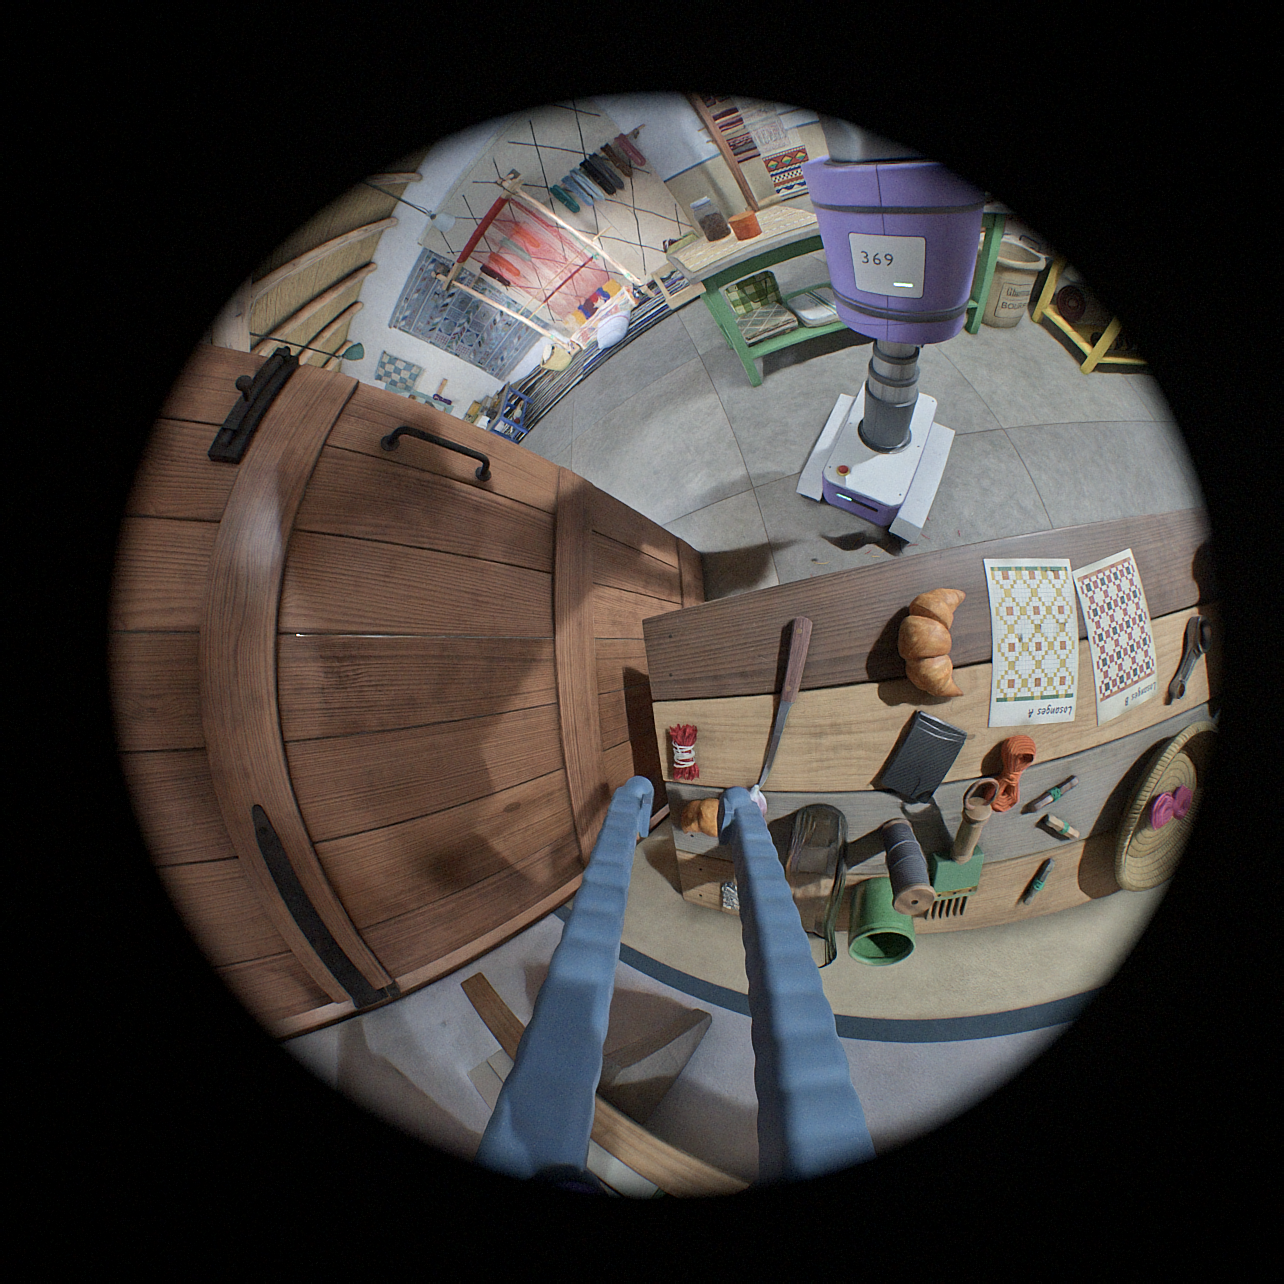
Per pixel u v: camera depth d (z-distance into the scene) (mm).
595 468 1717
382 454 233
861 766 272
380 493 244
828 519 926
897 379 343
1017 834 125
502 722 417
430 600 328
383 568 263
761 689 352
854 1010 107
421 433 241
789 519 1017
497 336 1847
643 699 773
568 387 2083
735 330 714
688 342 1273
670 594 959
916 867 150
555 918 371
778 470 1028
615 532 723
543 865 421
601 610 658
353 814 184
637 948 303
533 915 368
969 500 580
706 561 1239
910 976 115
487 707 397
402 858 220
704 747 398
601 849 143
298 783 131
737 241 335
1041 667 138
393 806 236
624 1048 76
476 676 387
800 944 71
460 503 363
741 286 672
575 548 577
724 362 1136
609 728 644
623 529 754
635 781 235
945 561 216
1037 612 142
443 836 285
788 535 1023
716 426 1191
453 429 328
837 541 911
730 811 203
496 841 358
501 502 433
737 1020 146
